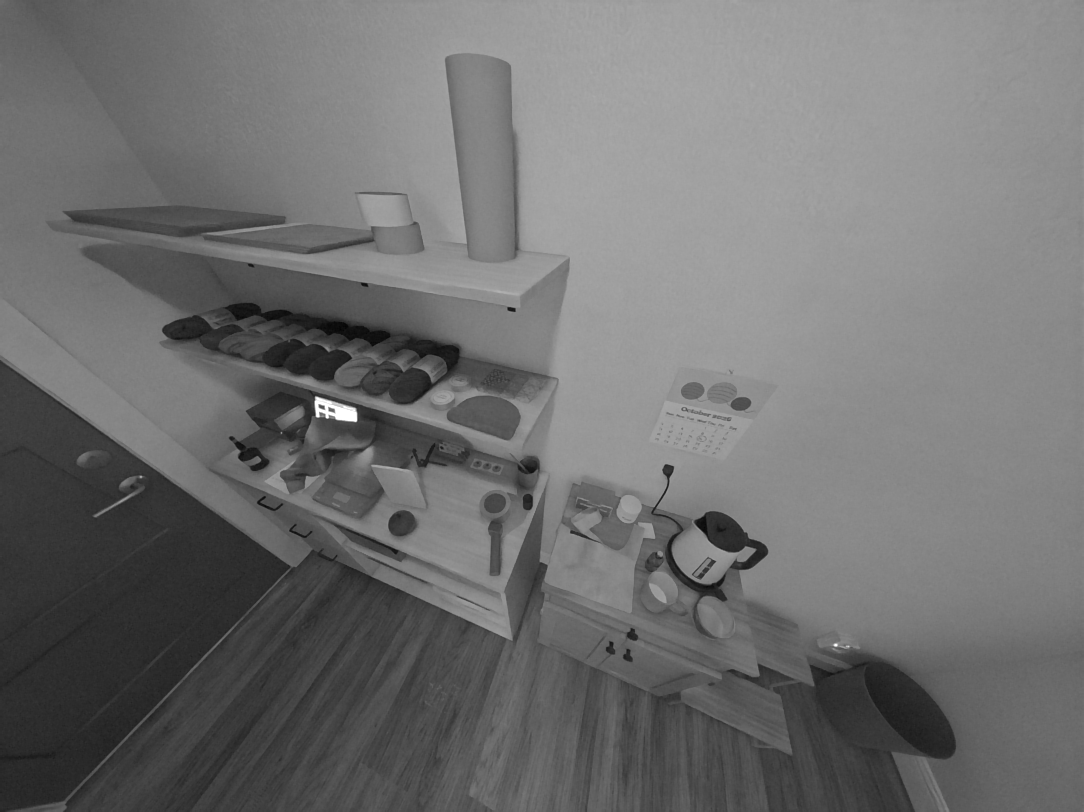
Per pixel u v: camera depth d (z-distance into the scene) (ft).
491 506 3.140
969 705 3.344
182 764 3.595
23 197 2.329
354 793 3.479
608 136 1.604
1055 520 2.082
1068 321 1.468
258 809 3.367
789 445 2.405
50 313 2.554
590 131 1.615
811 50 1.231
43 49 2.269
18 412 2.524
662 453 2.921
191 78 2.153
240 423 4.085
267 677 4.232
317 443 3.879
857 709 3.711
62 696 3.170
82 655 3.237
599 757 3.772
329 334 2.962
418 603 5.031
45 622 2.920
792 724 4.075
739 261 1.756
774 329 1.919
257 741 3.762
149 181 2.882
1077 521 2.038
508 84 1.382
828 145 1.373
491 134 1.433
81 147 2.509
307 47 1.803
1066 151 1.182
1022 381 1.670
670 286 1.963
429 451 3.783
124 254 2.844
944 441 2.000
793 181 1.481
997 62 1.115
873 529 2.650
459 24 1.525
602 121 1.575
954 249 1.445
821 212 1.516
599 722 4.015
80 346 2.734
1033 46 1.074
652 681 3.707
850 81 1.246
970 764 3.228
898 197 1.401
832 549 2.971
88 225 2.198
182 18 1.930
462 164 1.530
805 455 2.414
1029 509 2.094
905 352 1.765
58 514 2.870
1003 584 2.558
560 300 2.279
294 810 3.371
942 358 1.725
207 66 2.065
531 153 1.763
